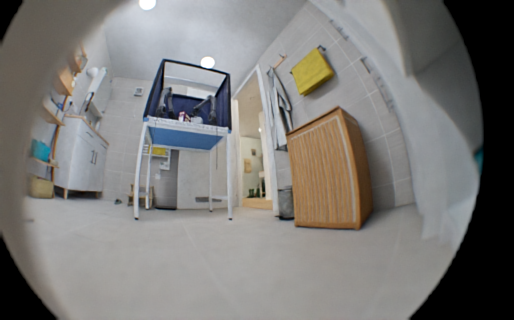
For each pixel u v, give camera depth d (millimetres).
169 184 2001
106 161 1649
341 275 177
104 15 73
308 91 1168
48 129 615
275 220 1012
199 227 880
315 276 218
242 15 1415
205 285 237
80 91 1123
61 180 663
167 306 133
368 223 414
